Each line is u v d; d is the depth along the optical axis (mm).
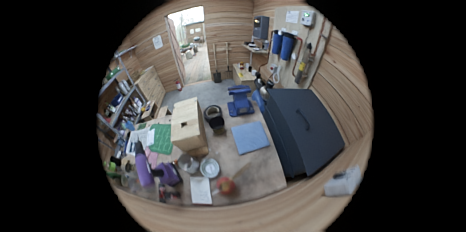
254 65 1910
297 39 524
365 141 145
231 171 445
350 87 279
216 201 355
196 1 653
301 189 253
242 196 373
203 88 2228
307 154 354
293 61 783
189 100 513
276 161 469
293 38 571
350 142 326
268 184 402
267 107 672
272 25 815
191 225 131
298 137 405
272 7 580
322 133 412
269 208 204
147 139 513
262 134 548
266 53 1224
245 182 414
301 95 589
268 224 112
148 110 1228
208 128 581
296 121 457
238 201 358
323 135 404
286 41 631
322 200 98
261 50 1252
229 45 1687
